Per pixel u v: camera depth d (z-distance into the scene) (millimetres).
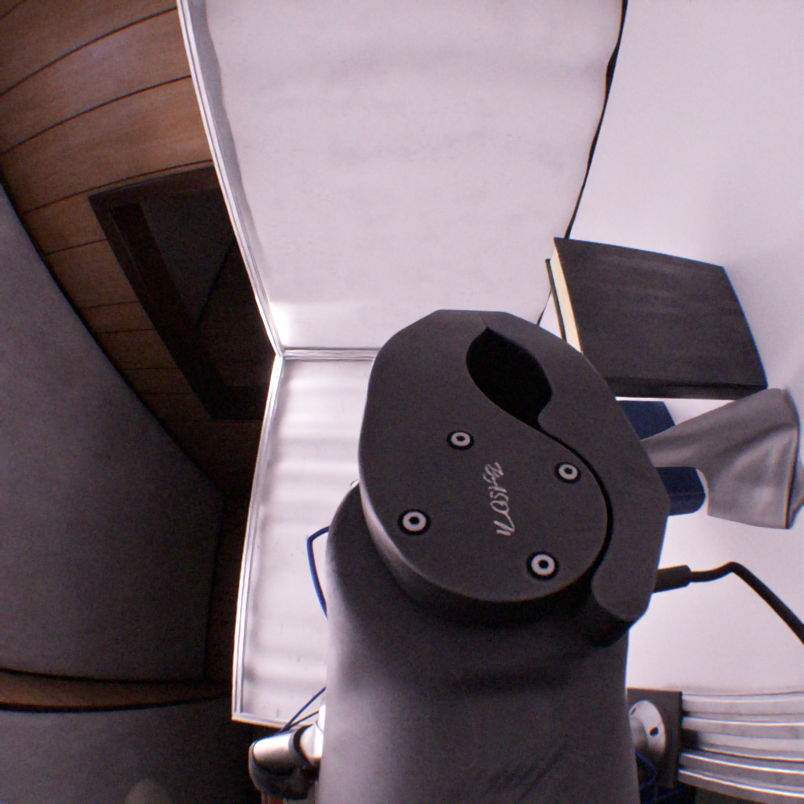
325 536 996
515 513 73
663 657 431
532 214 836
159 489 1866
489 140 696
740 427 284
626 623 55
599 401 98
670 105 393
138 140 748
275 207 834
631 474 79
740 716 223
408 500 76
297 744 299
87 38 476
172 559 1932
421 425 91
